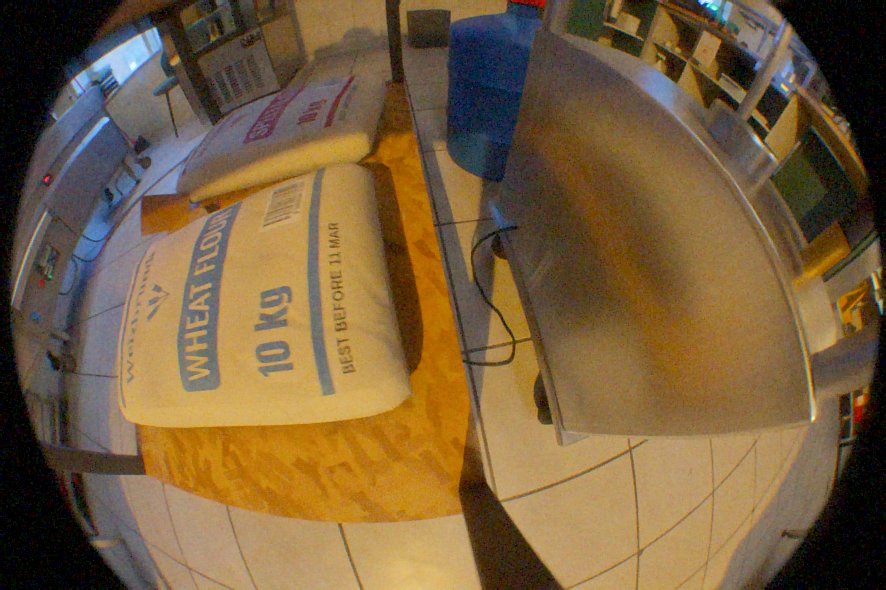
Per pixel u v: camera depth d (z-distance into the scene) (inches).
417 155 16.11
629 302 6.74
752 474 11.29
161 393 5.87
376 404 7.25
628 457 15.52
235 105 38.16
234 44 24.87
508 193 14.97
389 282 11.00
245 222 8.93
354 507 7.94
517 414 17.54
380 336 7.91
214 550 9.39
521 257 14.99
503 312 20.84
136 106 29.98
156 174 33.35
